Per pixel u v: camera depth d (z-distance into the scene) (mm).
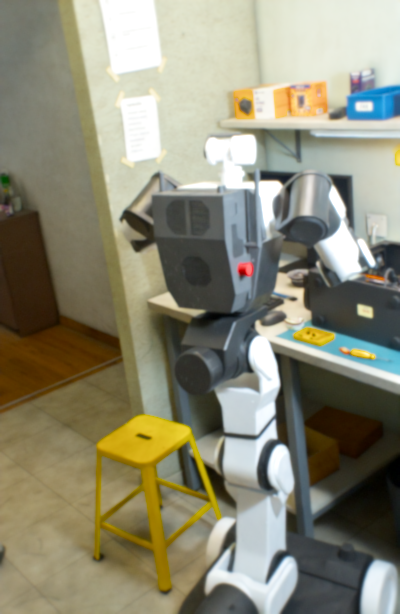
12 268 4828
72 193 4443
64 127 4267
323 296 2295
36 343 4855
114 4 2510
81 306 4830
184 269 1781
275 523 2151
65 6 2466
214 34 2794
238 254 1736
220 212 1666
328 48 2688
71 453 3506
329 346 2219
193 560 2711
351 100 2384
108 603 2570
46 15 4034
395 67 2506
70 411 3902
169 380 2995
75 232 4571
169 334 2839
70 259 4737
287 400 2412
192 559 2717
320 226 1680
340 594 2245
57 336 4926
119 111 2601
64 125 4259
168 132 2749
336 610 2191
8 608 2617
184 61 2732
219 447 2105
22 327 4958
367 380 2047
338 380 3183
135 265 2773
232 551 2216
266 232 1757
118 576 2685
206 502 3019
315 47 2730
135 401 2976
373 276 2325
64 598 2622
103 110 2561
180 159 2807
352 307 2214
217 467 2109
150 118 2683
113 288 2822
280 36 2839
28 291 4932
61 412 3905
